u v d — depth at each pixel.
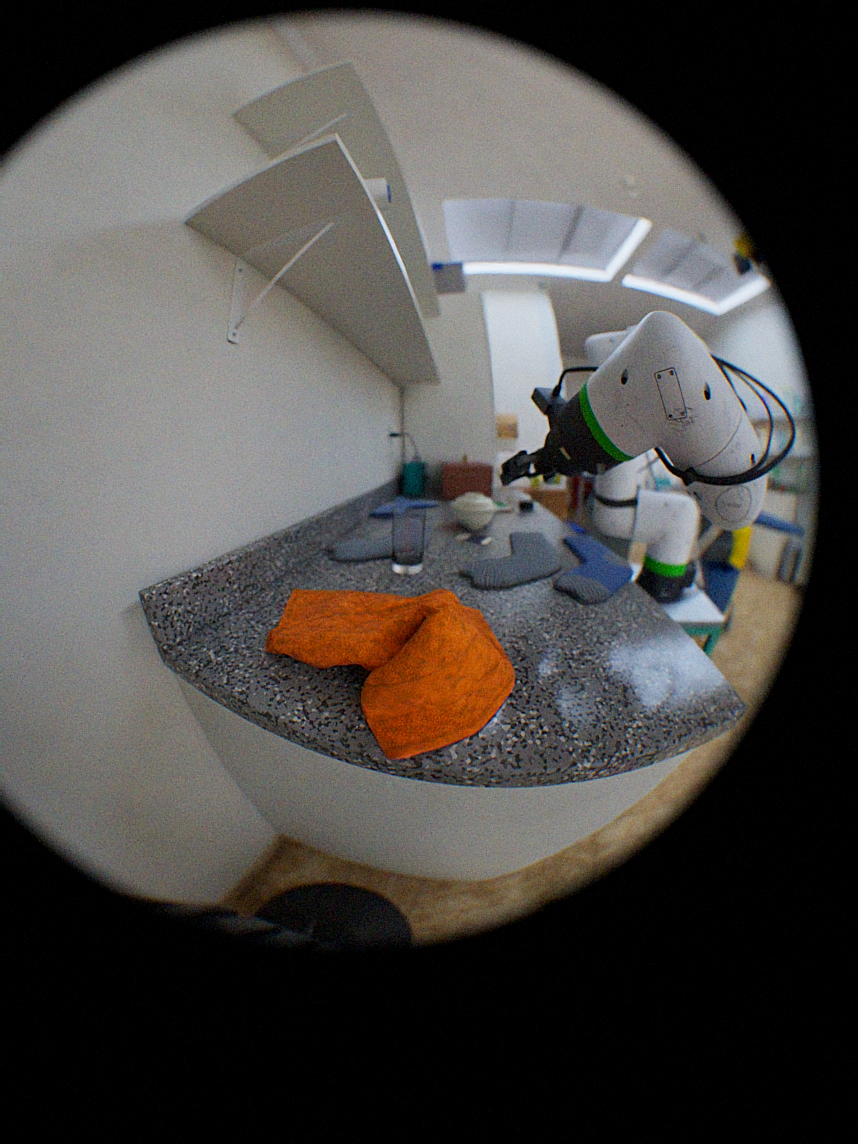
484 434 1.245
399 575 0.418
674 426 0.116
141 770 0.149
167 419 0.261
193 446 0.298
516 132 0.472
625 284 1.415
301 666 0.222
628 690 0.106
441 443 1.336
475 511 0.593
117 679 0.174
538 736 0.109
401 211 0.517
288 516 0.492
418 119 0.566
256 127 0.219
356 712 0.166
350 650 0.194
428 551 0.513
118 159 0.090
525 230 1.430
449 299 1.208
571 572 0.325
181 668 0.202
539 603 0.283
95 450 0.185
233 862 0.168
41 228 0.069
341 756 0.136
